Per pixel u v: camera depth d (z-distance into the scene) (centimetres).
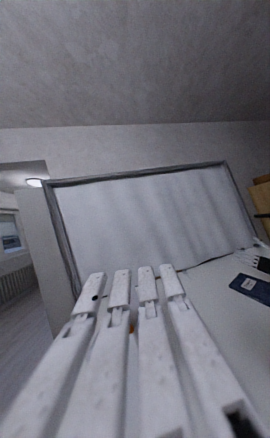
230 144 152.4
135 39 68.6
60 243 59.1
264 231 142.1
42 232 104.1
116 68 79.7
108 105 103.4
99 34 64.1
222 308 41.2
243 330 33.1
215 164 88.0
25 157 104.5
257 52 87.1
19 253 230.2
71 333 5.1
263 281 48.1
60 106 96.1
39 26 57.9
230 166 147.0
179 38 71.8
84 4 54.7
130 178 76.3
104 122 119.6
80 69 76.5
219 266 68.2
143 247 71.7
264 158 160.2
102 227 69.1
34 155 106.1
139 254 70.1
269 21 72.5
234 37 76.4
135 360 19.2
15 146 104.2
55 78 78.4
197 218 81.5
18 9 52.6
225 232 83.8
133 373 19.0
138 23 63.1
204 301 45.8
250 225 84.0
